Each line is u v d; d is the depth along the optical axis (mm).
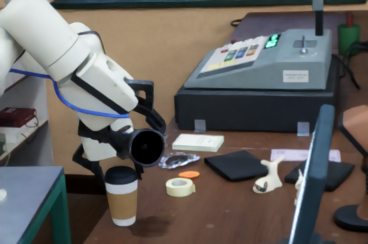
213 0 3535
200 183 1740
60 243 2166
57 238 2163
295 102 1977
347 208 1535
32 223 1843
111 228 1560
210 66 2159
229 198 1656
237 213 1586
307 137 1967
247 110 2017
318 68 1967
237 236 1493
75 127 3931
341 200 1613
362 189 1657
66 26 1208
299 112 1982
